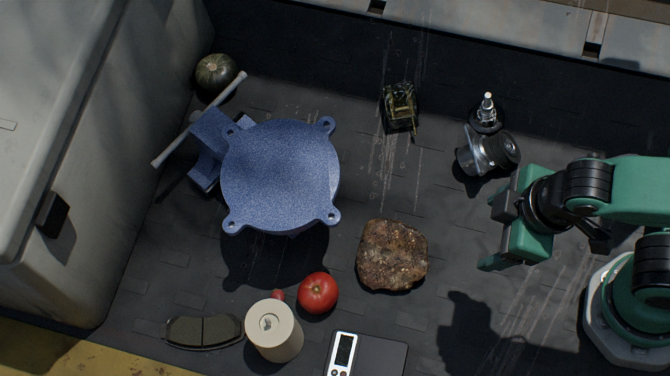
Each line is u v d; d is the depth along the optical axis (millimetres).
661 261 1263
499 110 1634
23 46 1338
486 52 1701
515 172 1234
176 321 1555
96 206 1460
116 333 1578
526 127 1639
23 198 1259
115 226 1540
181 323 1553
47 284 1379
